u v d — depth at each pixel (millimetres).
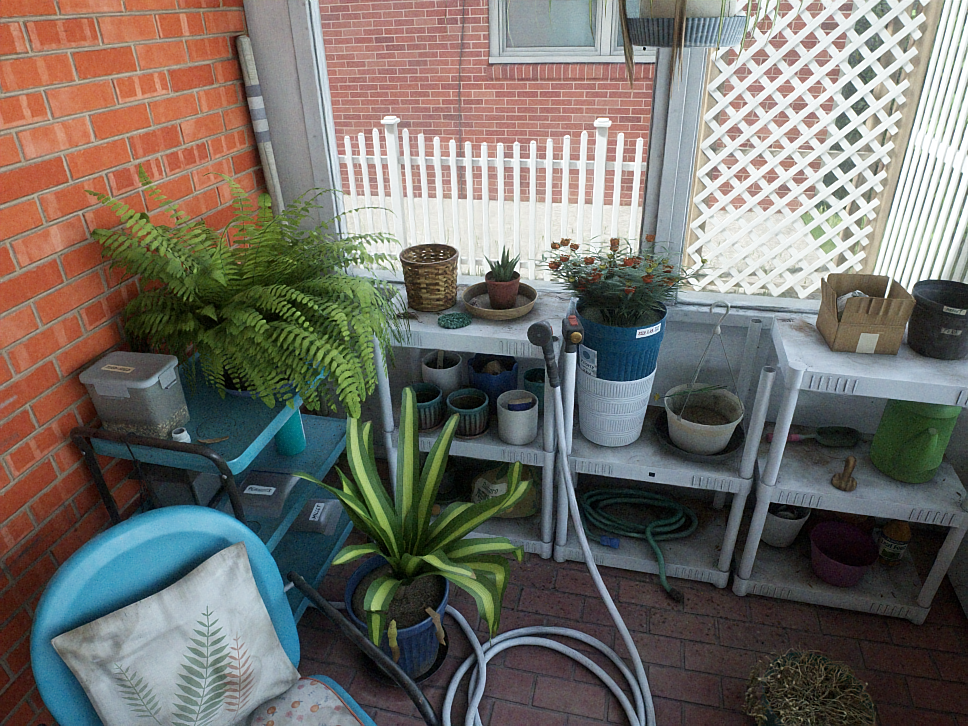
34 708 1467
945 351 1661
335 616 1339
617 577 2180
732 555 2203
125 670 1151
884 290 1788
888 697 1752
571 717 1748
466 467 2605
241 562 1309
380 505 1708
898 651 1877
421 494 1751
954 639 1900
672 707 1761
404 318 1997
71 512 1535
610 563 2190
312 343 1464
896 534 2011
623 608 2064
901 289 1710
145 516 1254
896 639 1913
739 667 1860
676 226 2000
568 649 1911
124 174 1599
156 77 1667
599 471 2008
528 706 1783
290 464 1894
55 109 1382
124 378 1445
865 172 3498
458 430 2094
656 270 1857
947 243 2848
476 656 1880
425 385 2196
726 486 1915
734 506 1953
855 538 2072
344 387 1511
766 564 2105
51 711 1149
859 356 1708
